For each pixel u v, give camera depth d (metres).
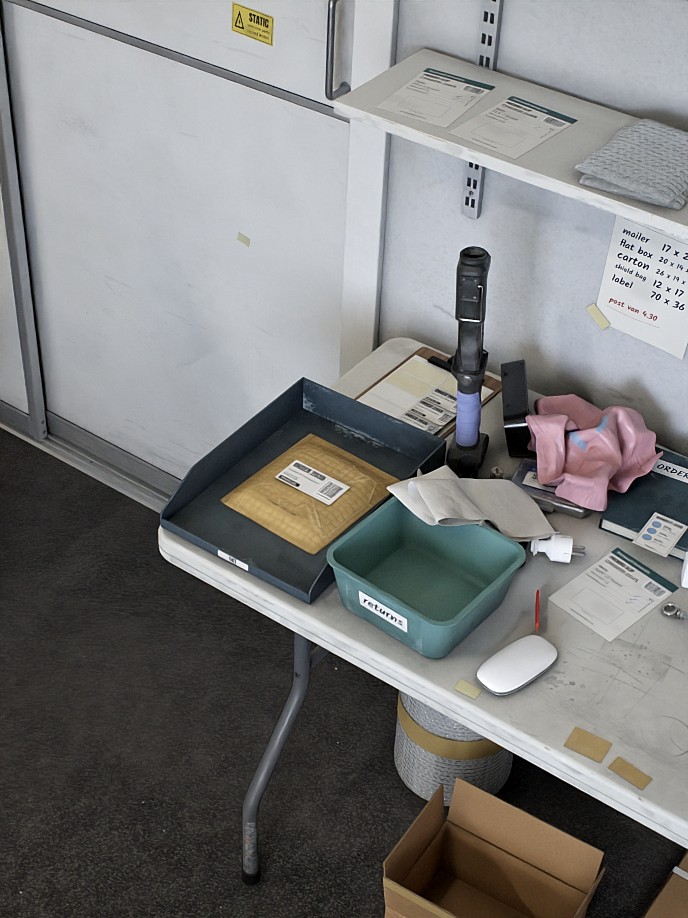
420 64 2.049
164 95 2.560
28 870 2.437
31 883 2.418
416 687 1.820
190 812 2.539
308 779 2.603
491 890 2.413
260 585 1.925
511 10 1.990
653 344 2.134
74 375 3.161
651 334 2.128
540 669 1.809
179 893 2.414
